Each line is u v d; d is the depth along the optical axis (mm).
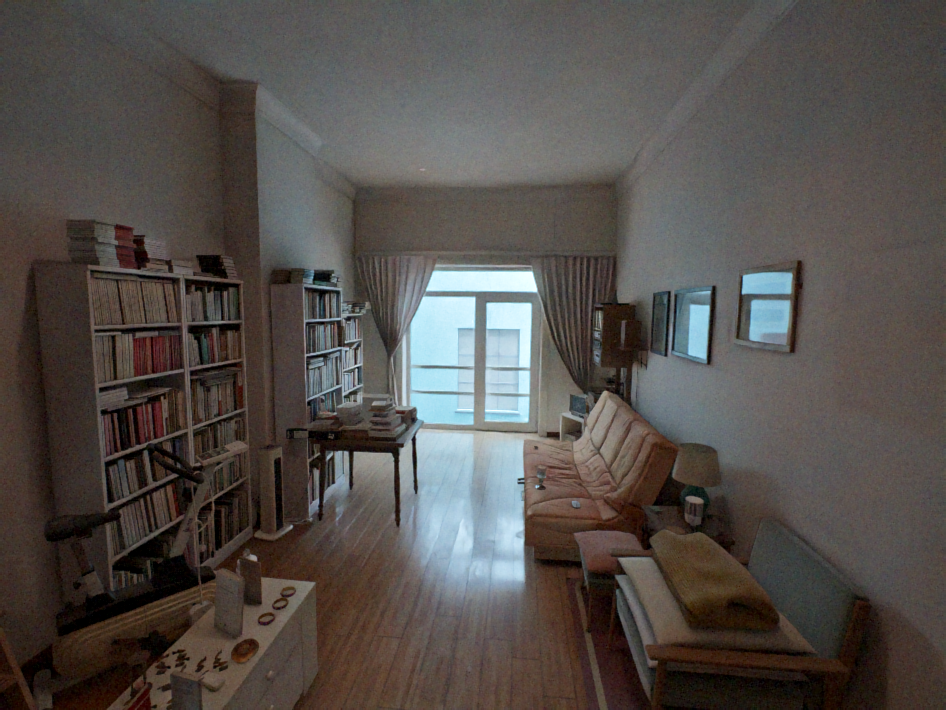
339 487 4528
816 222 1994
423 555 3306
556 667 2286
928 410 1433
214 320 3062
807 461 2019
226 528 3245
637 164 4937
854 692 1714
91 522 2084
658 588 1956
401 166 5259
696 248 3336
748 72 2625
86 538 2287
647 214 4637
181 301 2744
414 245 6359
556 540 3127
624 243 5623
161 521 2649
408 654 2359
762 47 2477
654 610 1840
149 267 2480
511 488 4566
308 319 3787
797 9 2167
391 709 2035
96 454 2232
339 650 2381
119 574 2389
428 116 3880
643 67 3056
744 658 1619
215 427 3098
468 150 4700
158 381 2810
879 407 1626
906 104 1540
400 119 3949
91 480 2250
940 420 1392
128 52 2673
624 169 5264
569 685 2177
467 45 2827
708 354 3047
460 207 6245
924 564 1435
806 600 1801
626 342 4547
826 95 1947
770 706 1675
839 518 1813
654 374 4283
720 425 2882
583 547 2664
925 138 1465
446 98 3544
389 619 2622
